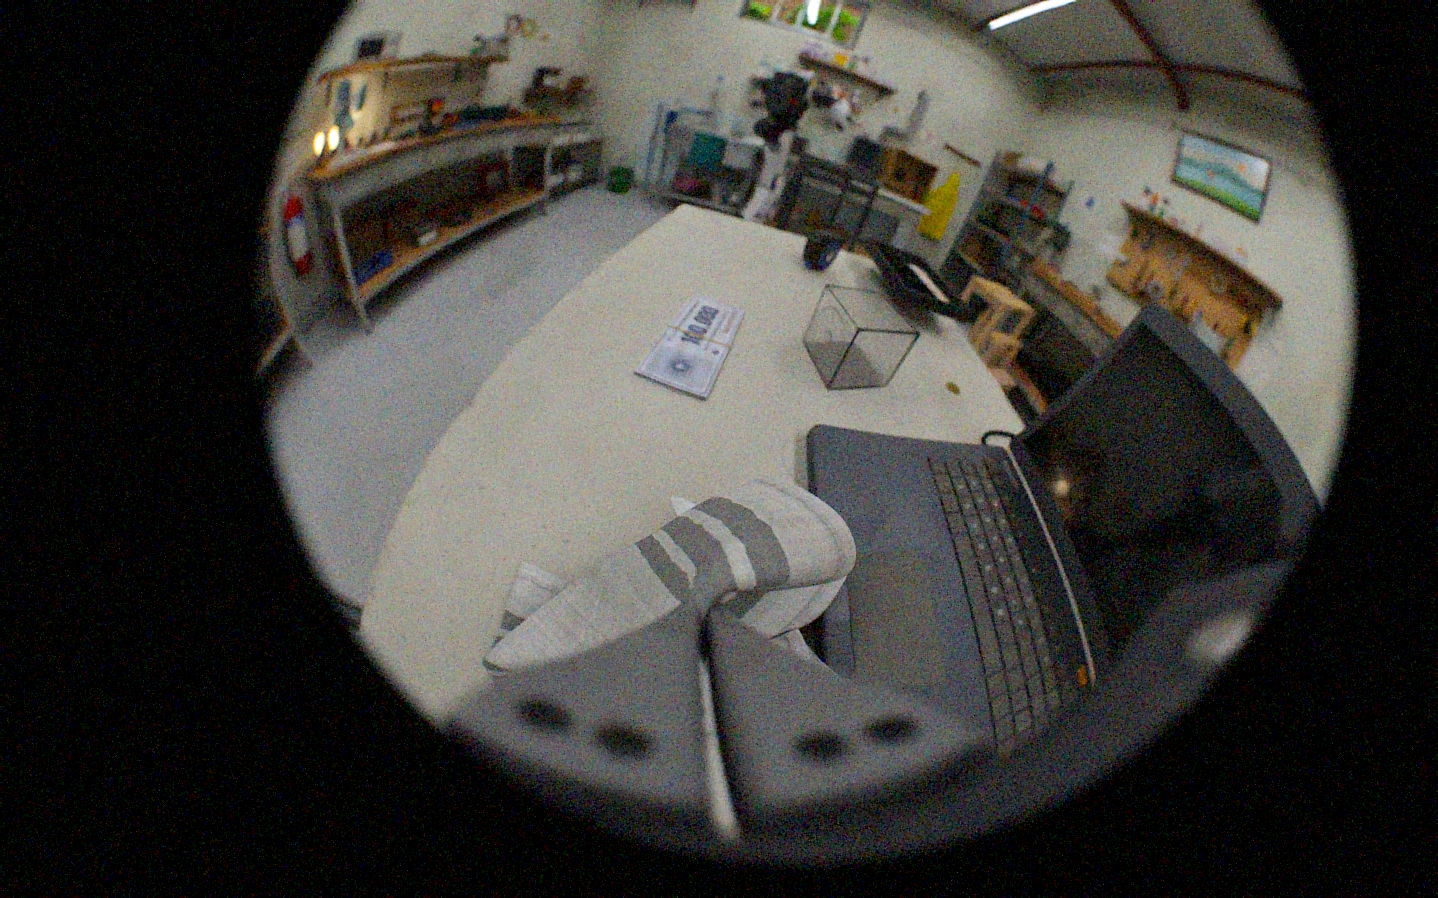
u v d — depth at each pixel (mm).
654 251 419
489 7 617
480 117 901
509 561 84
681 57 2288
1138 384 174
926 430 297
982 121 2670
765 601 123
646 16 1964
